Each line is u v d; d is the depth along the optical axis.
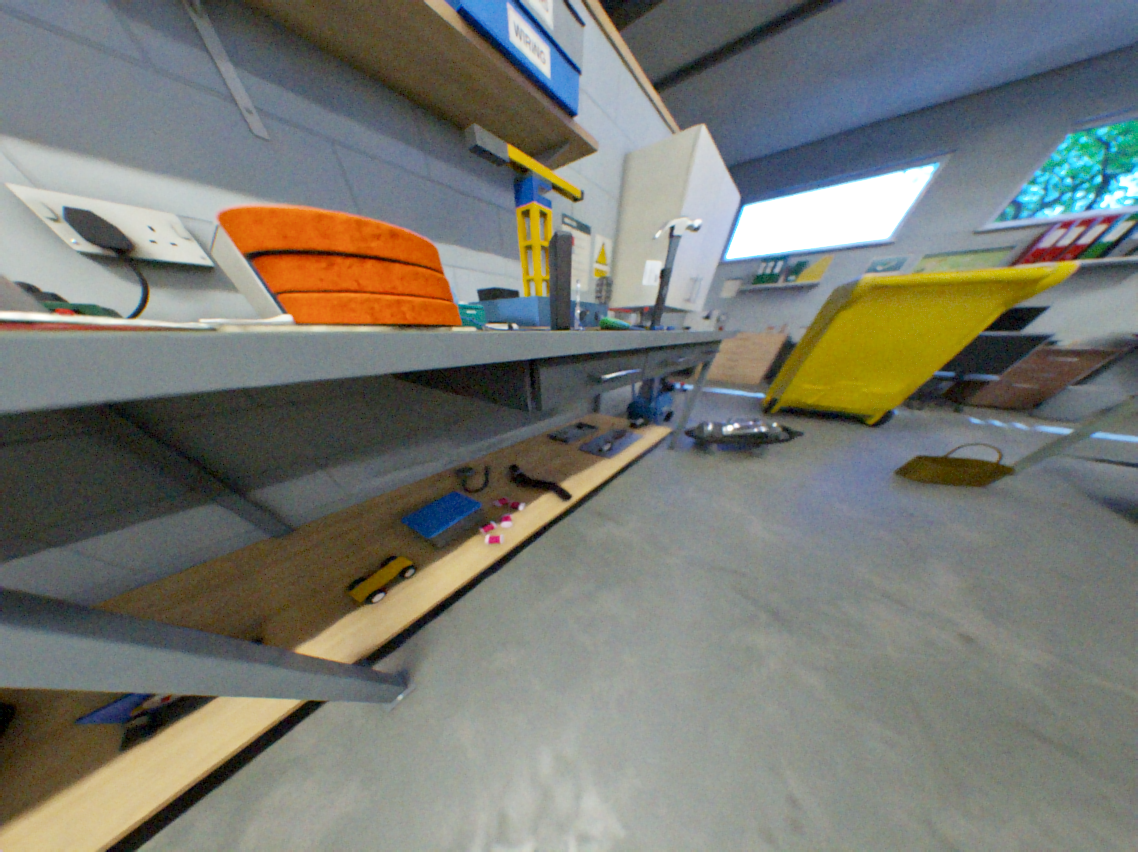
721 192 1.237
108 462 0.516
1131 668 0.598
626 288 1.367
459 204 0.738
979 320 1.529
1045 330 2.552
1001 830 0.403
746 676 0.581
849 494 1.230
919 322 1.637
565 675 0.582
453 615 0.703
